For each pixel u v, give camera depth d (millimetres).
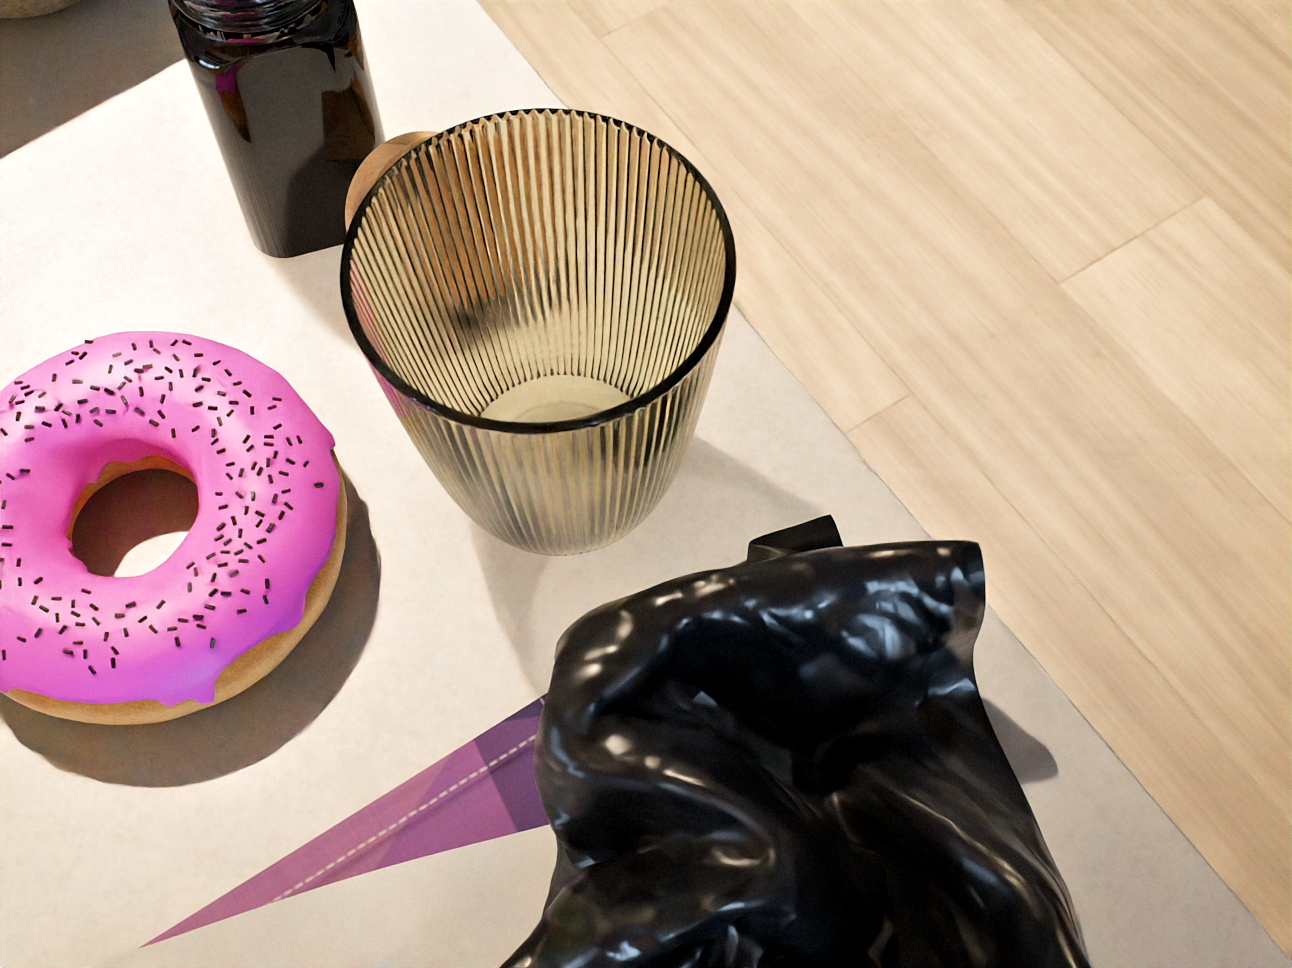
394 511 448
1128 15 1725
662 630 367
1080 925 396
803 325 1553
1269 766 1353
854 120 1664
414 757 417
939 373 1527
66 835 408
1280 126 1656
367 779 414
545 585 438
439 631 432
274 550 406
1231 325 1549
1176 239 1594
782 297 1567
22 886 403
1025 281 1573
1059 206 1613
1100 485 1473
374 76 518
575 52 1708
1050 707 421
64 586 402
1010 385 1521
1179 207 1611
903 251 1590
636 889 354
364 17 530
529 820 406
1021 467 1482
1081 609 1418
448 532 445
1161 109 1667
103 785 414
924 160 1640
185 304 480
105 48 525
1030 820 402
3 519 410
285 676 427
